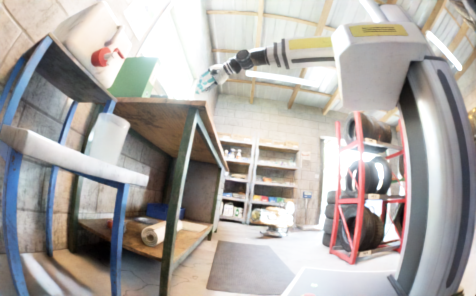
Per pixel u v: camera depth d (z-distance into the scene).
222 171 2.096
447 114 0.177
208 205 1.909
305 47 0.544
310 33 2.544
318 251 1.608
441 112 0.192
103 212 0.981
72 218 0.646
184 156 0.710
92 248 0.773
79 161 0.254
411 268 0.203
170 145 1.516
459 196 0.122
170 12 1.520
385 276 0.340
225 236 2.141
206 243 1.667
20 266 0.095
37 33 0.305
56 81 0.461
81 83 0.490
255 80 4.062
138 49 1.130
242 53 0.675
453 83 0.158
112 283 0.412
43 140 0.167
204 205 1.910
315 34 2.411
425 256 0.162
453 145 0.159
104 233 0.688
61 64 0.365
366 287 0.314
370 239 1.094
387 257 1.023
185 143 0.725
